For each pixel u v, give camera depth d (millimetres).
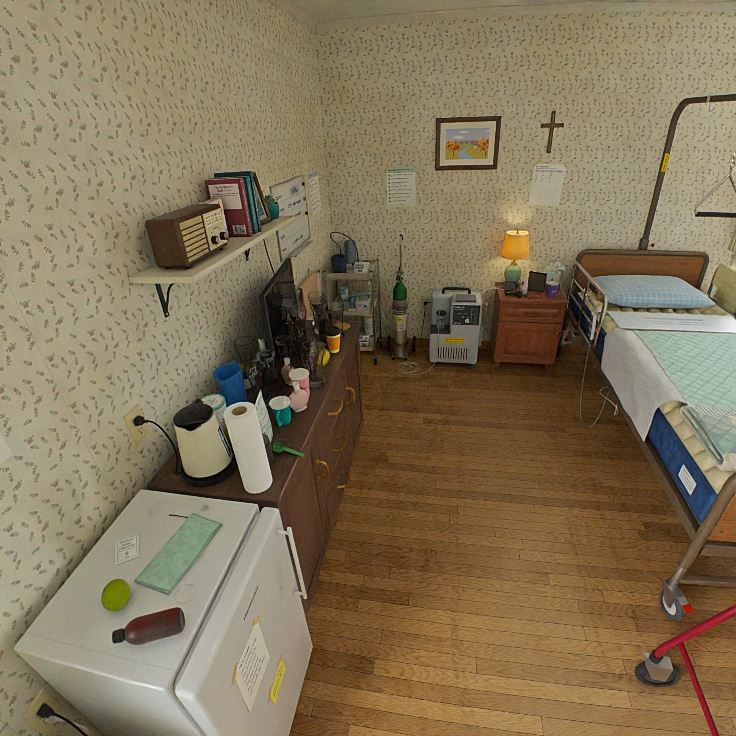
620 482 2240
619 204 2877
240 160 1824
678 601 1540
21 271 881
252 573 993
